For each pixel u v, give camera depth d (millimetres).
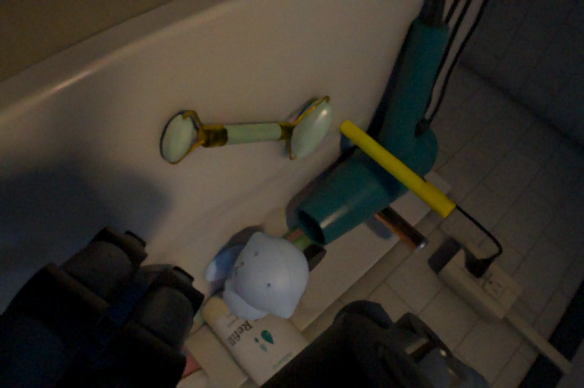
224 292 385
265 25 214
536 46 734
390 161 360
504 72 829
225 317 445
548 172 728
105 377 71
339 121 377
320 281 560
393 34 330
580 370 523
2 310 211
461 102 827
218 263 391
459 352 531
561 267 612
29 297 70
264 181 351
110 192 217
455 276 554
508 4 729
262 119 280
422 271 601
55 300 73
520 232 648
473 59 874
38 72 154
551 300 578
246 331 435
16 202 172
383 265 604
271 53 236
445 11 373
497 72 843
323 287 555
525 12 711
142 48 169
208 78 212
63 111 160
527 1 694
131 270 106
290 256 335
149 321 89
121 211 236
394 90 387
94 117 175
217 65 210
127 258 105
